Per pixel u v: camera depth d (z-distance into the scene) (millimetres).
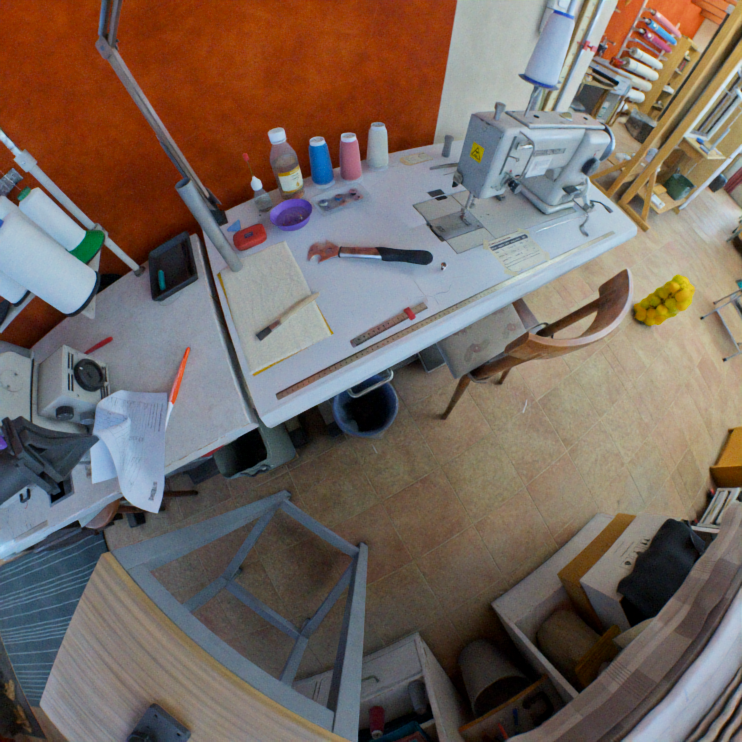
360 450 1114
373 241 516
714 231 1856
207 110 418
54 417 308
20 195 183
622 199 1707
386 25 389
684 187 1451
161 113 367
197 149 485
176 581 889
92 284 291
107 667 167
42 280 216
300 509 937
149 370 425
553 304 1364
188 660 190
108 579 216
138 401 403
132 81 225
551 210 550
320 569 945
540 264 503
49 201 227
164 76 306
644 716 129
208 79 359
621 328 1321
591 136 365
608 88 1805
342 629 432
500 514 1012
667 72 1893
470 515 1016
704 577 246
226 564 936
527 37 471
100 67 218
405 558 962
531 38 475
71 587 794
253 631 835
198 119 425
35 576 770
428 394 1195
